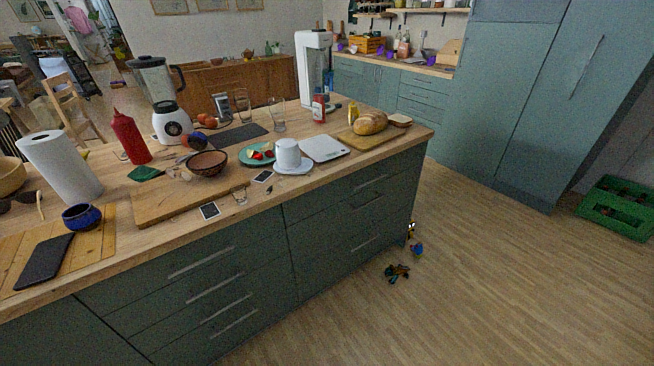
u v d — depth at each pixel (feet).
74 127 8.660
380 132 3.942
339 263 4.469
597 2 4.488
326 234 3.821
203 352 3.468
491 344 4.166
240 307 3.468
